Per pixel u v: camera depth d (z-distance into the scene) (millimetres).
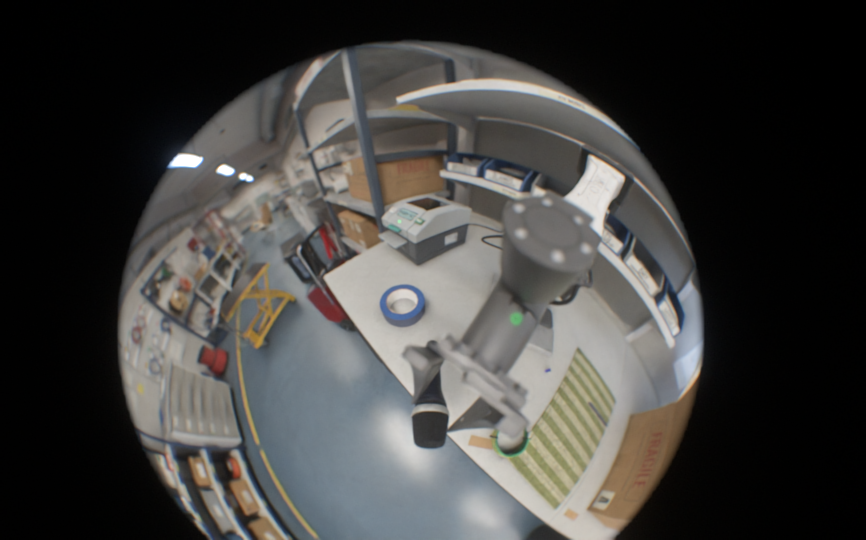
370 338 413
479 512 648
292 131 1017
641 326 220
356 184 602
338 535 552
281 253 2449
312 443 987
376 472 885
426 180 578
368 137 283
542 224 56
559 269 52
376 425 1061
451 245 534
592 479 140
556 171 246
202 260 1583
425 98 131
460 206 430
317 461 913
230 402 1014
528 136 206
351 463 919
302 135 406
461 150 468
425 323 421
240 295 1004
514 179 294
